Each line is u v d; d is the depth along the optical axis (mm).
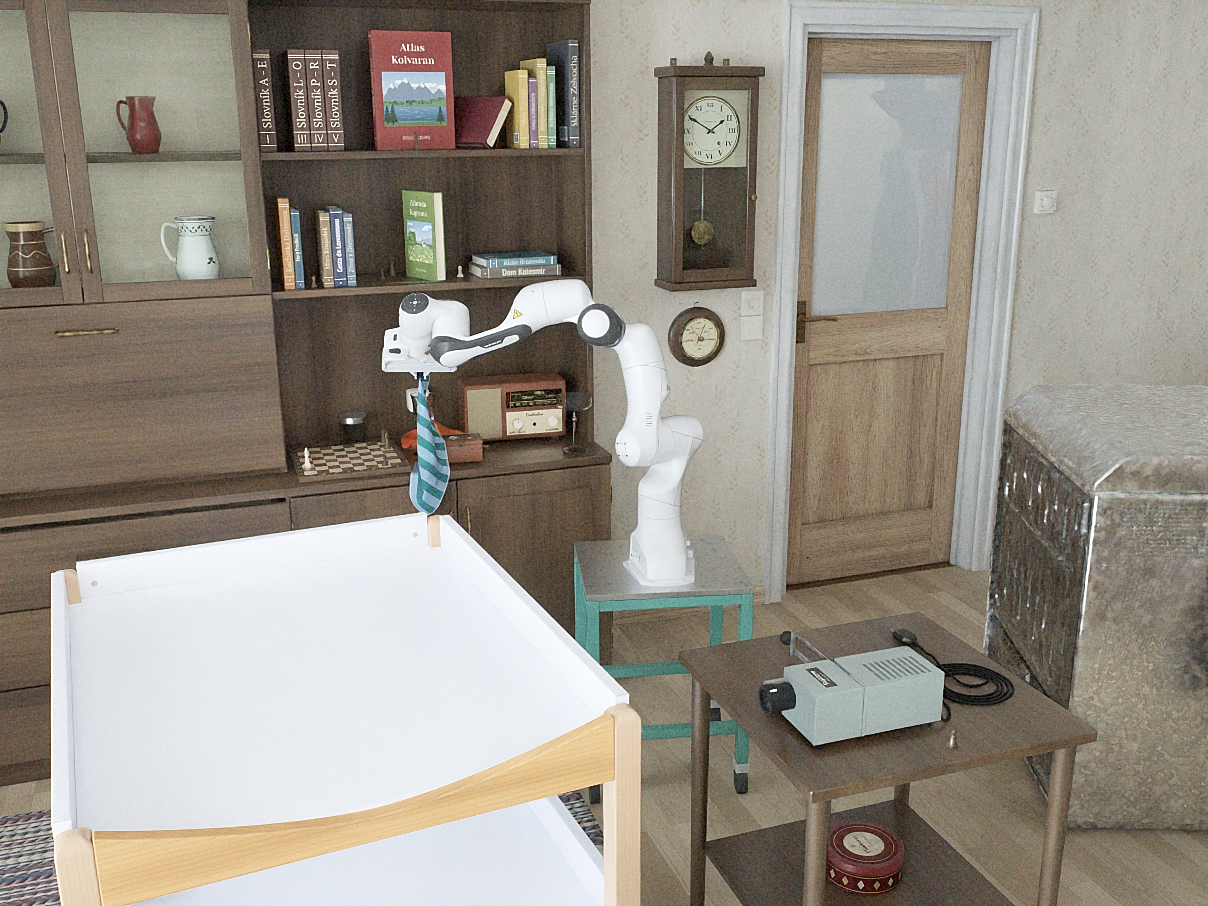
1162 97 4268
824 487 4343
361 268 3451
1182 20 4211
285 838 1376
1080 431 2872
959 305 4318
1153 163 4332
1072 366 4451
